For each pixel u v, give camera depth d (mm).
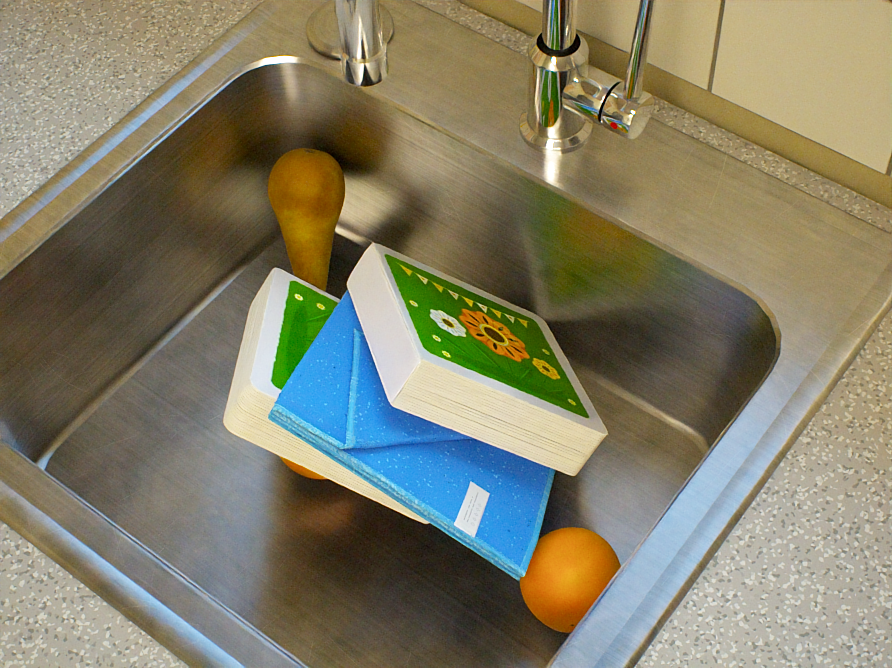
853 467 845
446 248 1115
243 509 1039
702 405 1034
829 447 854
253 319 1001
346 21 726
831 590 799
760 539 819
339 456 879
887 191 967
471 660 962
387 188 1113
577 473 1045
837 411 869
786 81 950
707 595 800
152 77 1068
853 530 820
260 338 944
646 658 779
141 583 816
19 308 986
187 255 1113
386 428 914
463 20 1091
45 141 1032
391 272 992
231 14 1106
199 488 1051
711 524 822
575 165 994
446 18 1088
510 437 945
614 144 1005
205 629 797
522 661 960
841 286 922
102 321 1064
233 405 911
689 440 1058
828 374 880
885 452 850
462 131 1018
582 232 993
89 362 1073
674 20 978
